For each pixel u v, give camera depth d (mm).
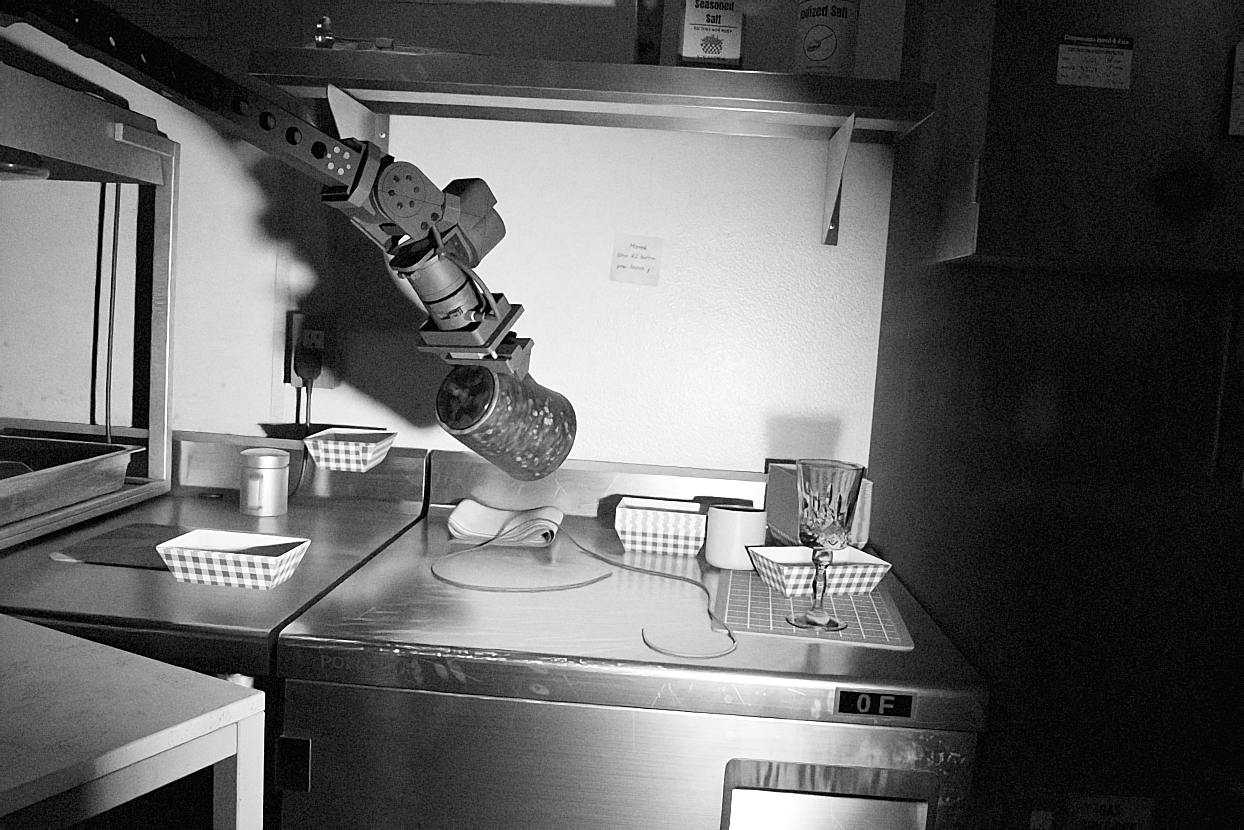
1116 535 1699
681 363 1704
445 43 1672
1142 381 1674
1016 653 1724
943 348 1683
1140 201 1428
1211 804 1735
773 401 1704
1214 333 1662
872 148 1660
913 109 1390
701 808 1060
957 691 1026
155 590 1164
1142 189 1426
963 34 1576
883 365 1690
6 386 1755
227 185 1708
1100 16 1407
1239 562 1695
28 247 1731
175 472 1714
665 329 1700
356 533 1522
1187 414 1676
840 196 1665
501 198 1692
